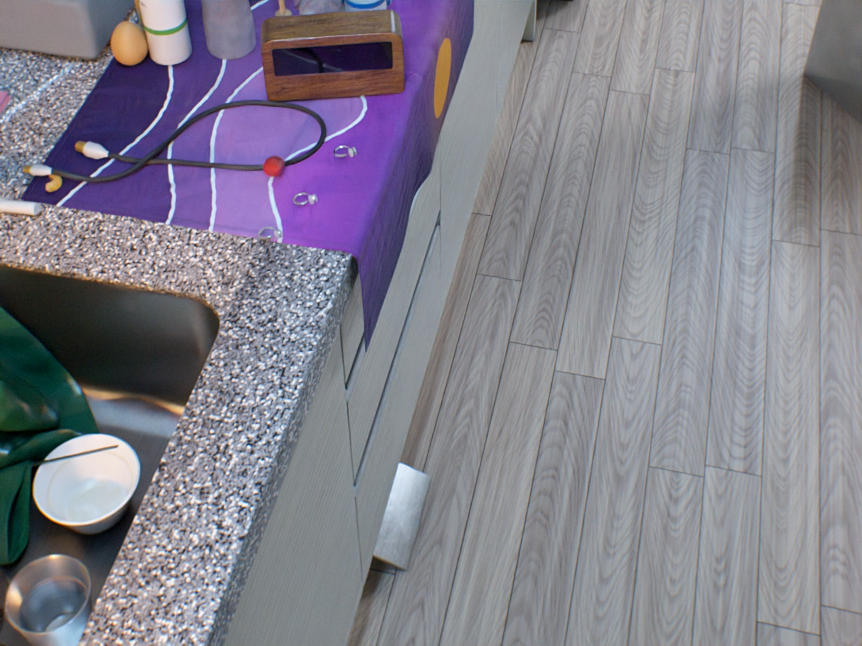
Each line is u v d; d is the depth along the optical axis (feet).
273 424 3.672
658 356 7.301
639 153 8.578
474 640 6.085
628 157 8.552
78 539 4.184
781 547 6.396
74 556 4.139
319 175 4.442
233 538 3.406
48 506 4.112
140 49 4.852
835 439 6.855
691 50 9.388
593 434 6.921
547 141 8.698
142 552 3.385
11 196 4.416
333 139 4.580
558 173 8.458
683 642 6.049
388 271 4.676
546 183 8.391
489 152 8.634
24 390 4.302
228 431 3.660
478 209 8.231
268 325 3.947
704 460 6.780
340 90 4.711
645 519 6.531
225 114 4.703
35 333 4.448
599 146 8.643
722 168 8.443
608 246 7.952
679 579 6.284
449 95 5.459
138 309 4.213
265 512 3.575
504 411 7.051
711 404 7.044
